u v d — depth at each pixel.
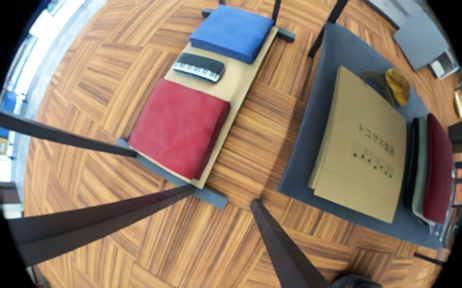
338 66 0.347
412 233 0.264
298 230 0.495
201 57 0.494
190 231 0.500
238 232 0.498
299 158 0.313
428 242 0.240
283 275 0.128
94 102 0.581
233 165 0.532
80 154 0.544
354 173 0.282
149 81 0.585
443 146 0.180
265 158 0.534
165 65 0.594
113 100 0.578
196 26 0.628
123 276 0.459
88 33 0.688
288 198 0.513
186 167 0.424
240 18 0.504
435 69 0.551
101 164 0.536
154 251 0.485
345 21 0.651
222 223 0.504
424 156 0.231
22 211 0.440
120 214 0.130
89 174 0.529
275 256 0.171
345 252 0.471
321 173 0.284
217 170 0.530
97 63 0.621
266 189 0.519
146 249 0.486
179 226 0.502
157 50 0.610
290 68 0.585
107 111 0.571
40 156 0.546
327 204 0.298
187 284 0.464
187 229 0.501
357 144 0.291
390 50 0.632
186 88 0.459
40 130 0.130
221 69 0.494
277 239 0.194
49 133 0.154
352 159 0.287
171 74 0.529
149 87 0.580
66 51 0.683
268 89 0.570
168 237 0.495
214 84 0.519
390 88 0.341
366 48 0.364
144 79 0.587
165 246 0.490
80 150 0.546
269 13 0.640
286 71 0.582
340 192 0.277
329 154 0.289
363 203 0.272
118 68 0.605
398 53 0.635
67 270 0.428
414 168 0.267
